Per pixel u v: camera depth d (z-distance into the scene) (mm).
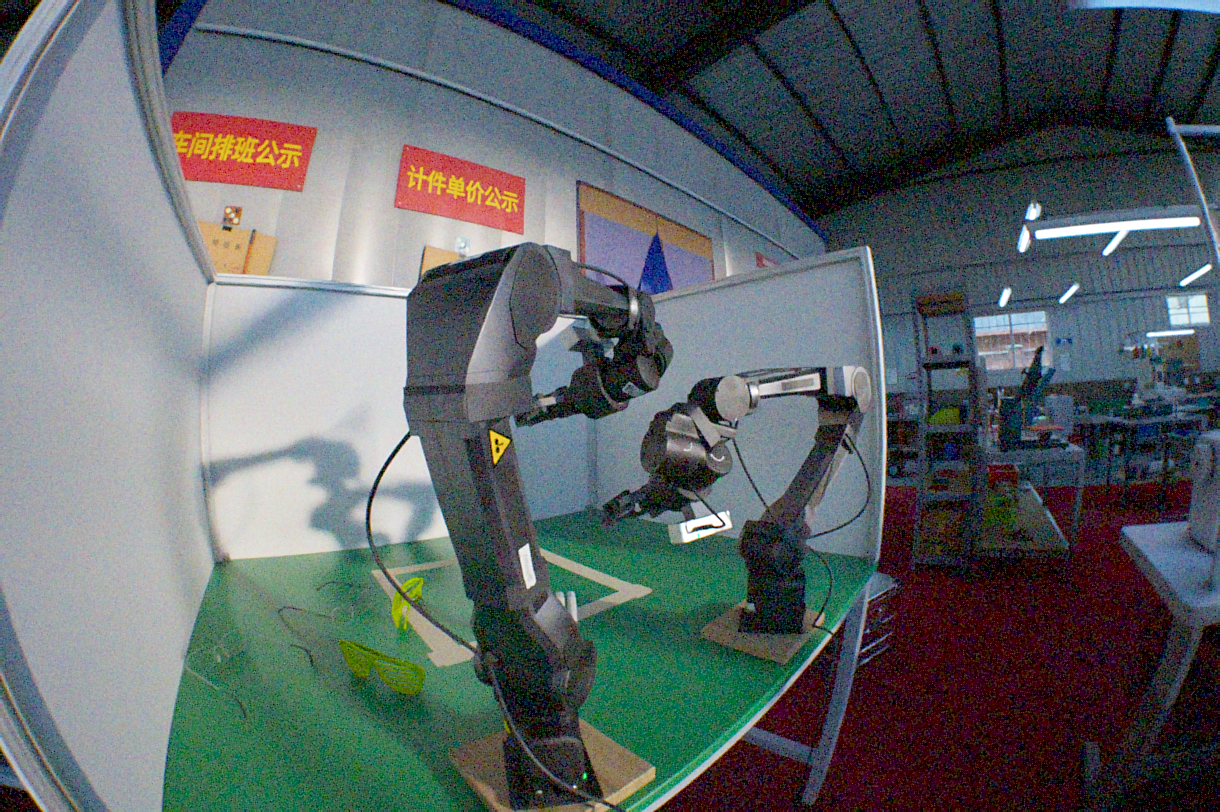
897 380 7003
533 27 1518
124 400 282
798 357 918
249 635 441
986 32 2975
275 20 802
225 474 727
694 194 2261
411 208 1209
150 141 238
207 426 693
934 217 6170
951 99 4622
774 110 5555
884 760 785
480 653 280
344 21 977
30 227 83
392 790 242
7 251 64
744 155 6808
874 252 7246
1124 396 3423
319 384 901
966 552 1875
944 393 6193
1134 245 3027
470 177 1353
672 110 2194
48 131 69
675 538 501
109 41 89
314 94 956
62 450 146
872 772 754
